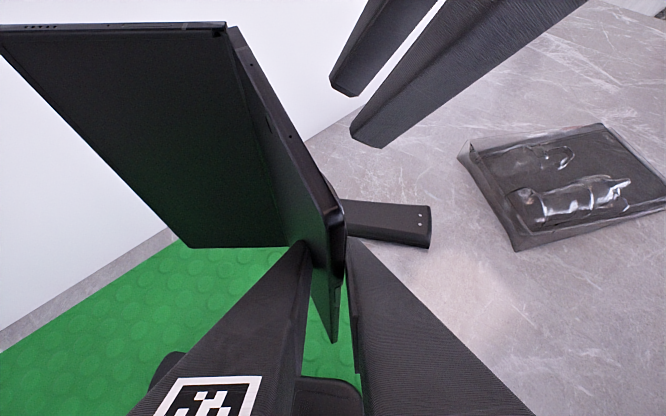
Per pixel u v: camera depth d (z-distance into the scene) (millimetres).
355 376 320
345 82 106
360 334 60
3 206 302
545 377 309
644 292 343
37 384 343
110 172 346
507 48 68
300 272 88
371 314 64
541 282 358
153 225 428
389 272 83
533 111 504
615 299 341
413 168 463
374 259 92
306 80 436
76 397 333
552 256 373
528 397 301
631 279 351
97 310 383
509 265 372
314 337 344
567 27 618
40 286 380
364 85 108
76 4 246
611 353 315
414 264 383
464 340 333
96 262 408
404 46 519
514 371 314
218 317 365
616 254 368
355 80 106
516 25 63
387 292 73
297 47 394
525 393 303
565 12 62
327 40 416
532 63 568
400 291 73
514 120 497
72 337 368
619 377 303
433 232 404
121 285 398
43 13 238
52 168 308
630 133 462
